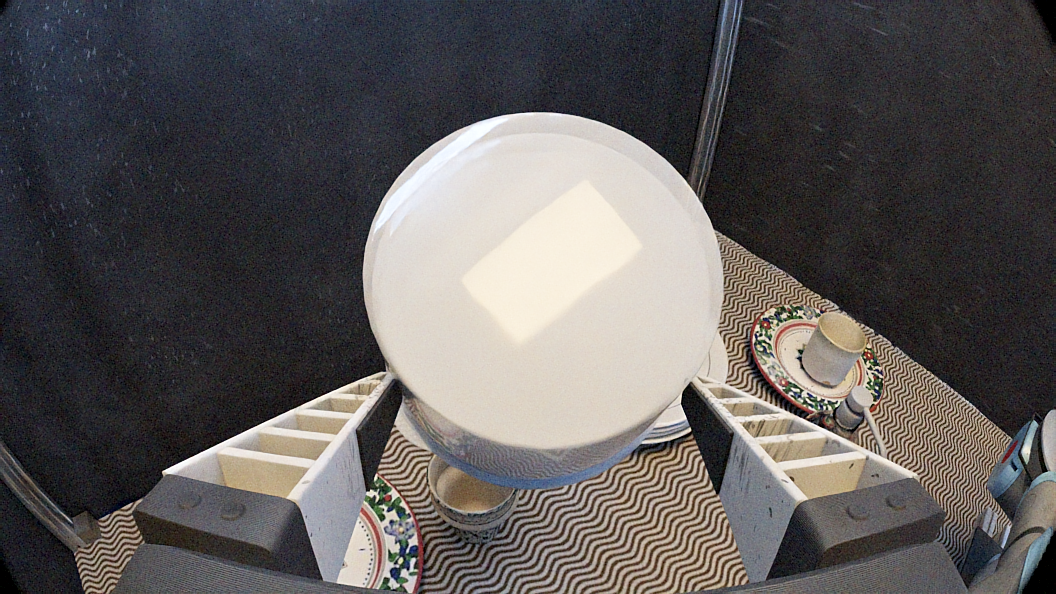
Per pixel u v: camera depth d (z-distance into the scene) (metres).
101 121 0.276
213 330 0.440
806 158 0.721
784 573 0.070
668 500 0.508
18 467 0.291
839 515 0.066
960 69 0.451
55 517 0.328
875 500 0.067
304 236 0.464
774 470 0.082
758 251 0.863
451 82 0.481
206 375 0.457
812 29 0.614
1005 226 0.473
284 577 0.052
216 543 0.062
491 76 0.514
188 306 0.410
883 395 0.616
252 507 0.069
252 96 0.356
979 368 0.565
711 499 0.507
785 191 0.775
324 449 0.097
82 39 0.229
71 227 0.288
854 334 0.609
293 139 0.406
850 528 0.062
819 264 0.769
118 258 0.335
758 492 0.087
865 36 0.551
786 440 0.095
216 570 0.051
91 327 0.338
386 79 0.433
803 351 0.671
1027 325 0.470
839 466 0.083
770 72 0.705
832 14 0.577
